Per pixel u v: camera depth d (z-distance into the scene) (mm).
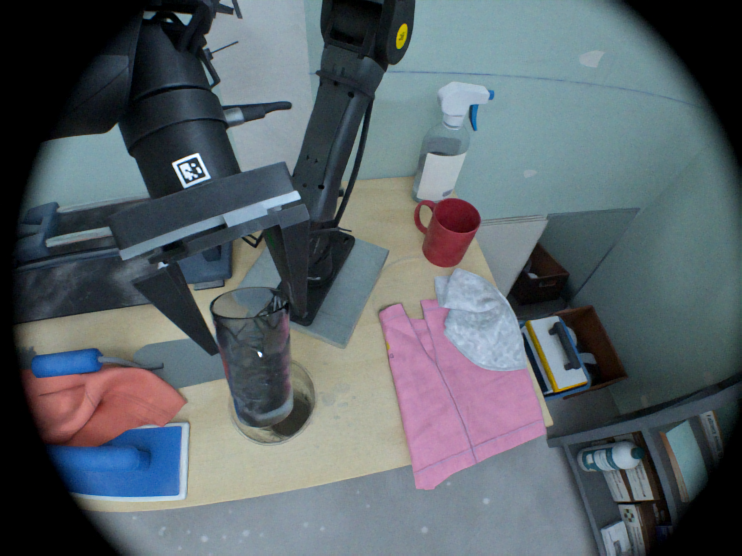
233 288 535
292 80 493
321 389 470
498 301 537
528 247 1039
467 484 1108
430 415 452
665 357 1059
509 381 501
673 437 730
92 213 542
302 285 238
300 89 509
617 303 1251
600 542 934
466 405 464
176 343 475
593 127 703
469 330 512
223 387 455
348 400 466
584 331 1398
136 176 565
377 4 302
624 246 1182
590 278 1378
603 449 952
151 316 495
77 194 554
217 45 419
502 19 468
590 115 670
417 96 565
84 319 477
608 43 521
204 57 170
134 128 154
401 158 681
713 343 877
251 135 559
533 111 638
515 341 525
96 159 509
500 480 1123
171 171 163
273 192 184
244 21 401
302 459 421
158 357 462
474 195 833
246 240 560
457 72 538
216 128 177
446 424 446
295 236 200
